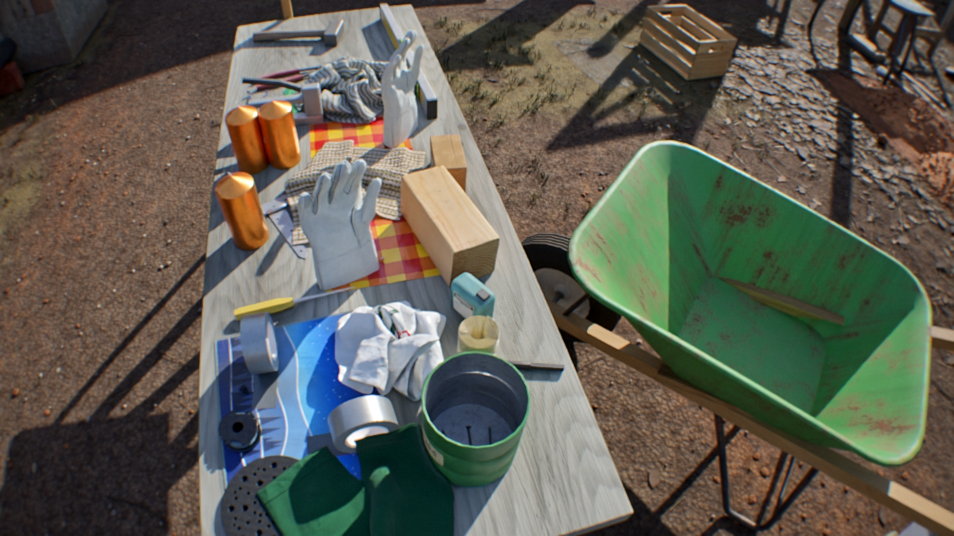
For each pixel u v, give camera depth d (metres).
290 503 0.659
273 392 0.781
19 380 1.545
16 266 1.873
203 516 0.649
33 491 1.299
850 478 1.000
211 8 3.523
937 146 2.699
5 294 1.776
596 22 3.451
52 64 3.003
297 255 0.964
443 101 1.310
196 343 1.701
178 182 2.236
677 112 2.742
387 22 1.519
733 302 1.435
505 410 0.748
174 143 2.426
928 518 0.867
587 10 3.583
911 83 3.441
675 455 1.509
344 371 0.761
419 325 0.818
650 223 1.349
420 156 1.158
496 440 0.747
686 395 1.292
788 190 2.366
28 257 1.910
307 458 0.705
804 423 0.976
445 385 0.715
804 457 1.082
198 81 2.810
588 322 1.491
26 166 2.310
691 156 1.443
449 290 0.926
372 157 1.148
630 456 1.508
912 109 2.857
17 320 1.704
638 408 1.614
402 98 1.112
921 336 1.079
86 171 2.279
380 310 0.796
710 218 1.464
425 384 0.645
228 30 3.245
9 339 1.645
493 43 3.125
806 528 1.339
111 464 1.394
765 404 1.033
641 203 1.337
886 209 2.334
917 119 2.802
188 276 1.887
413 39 1.028
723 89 2.965
